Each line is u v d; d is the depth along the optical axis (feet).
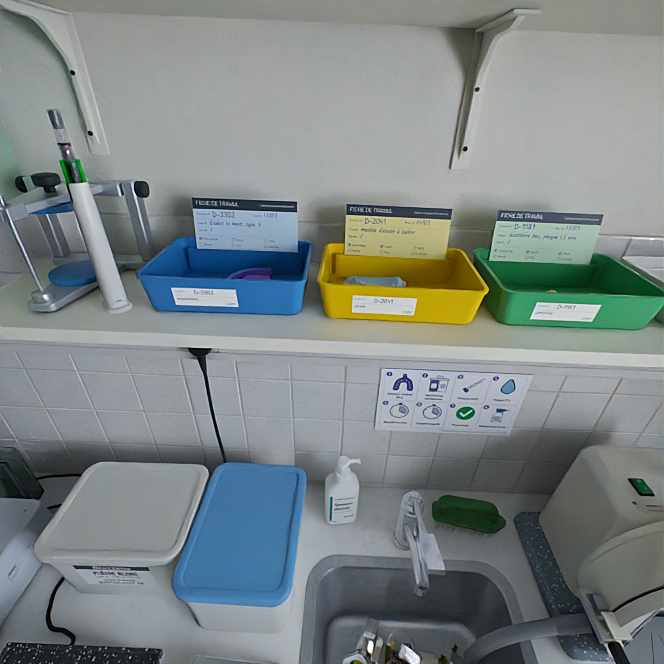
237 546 2.116
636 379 2.402
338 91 1.616
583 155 1.730
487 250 1.792
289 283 1.404
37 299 1.433
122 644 2.145
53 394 2.590
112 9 1.408
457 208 1.872
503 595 2.431
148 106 1.662
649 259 1.781
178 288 1.428
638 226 1.901
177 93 1.633
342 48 1.536
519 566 2.589
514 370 2.177
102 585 2.263
